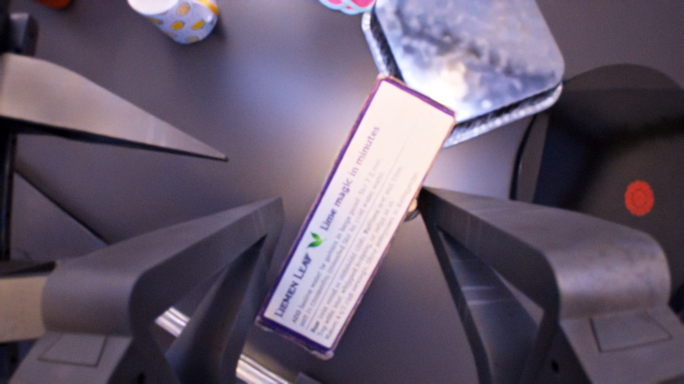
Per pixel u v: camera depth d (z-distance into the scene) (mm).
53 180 446
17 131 121
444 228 97
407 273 409
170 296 62
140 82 440
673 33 391
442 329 404
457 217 86
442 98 366
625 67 382
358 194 101
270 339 418
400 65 373
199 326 88
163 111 437
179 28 392
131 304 52
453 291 95
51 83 96
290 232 420
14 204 422
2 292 88
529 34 360
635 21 396
